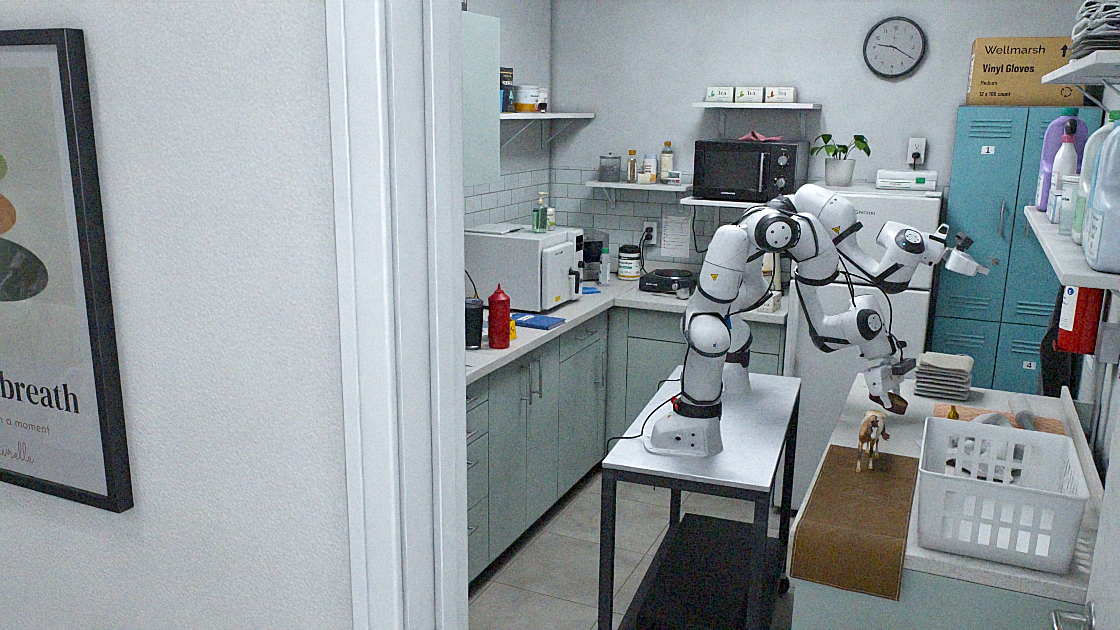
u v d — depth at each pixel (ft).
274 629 3.330
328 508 3.090
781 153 12.843
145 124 3.073
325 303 2.908
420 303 2.893
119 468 3.437
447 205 2.912
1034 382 11.882
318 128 2.775
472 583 11.058
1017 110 11.311
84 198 3.175
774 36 13.748
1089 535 6.150
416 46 2.717
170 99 3.002
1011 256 11.684
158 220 3.142
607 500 7.949
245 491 3.242
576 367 12.827
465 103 10.857
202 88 2.935
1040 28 12.284
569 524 12.718
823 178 13.882
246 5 2.792
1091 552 5.913
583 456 13.475
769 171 13.004
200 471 3.319
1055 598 5.539
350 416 2.890
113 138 3.150
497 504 10.939
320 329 2.939
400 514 2.961
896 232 8.485
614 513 8.025
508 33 13.843
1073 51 5.717
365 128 2.649
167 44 2.958
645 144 14.955
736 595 8.956
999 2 12.421
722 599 8.880
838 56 13.428
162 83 3.003
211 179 3.000
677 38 14.370
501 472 10.945
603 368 13.469
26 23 3.212
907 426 8.221
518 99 13.875
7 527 3.904
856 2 13.172
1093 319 9.211
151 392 3.341
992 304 11.897
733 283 7.758
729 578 9.278
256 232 2.967
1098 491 6.550
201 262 3.098
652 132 14.862
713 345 7.604
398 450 2.908
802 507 6.522
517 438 11.261
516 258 12.291
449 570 3.193
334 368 2.949
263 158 2.890
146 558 3.554
